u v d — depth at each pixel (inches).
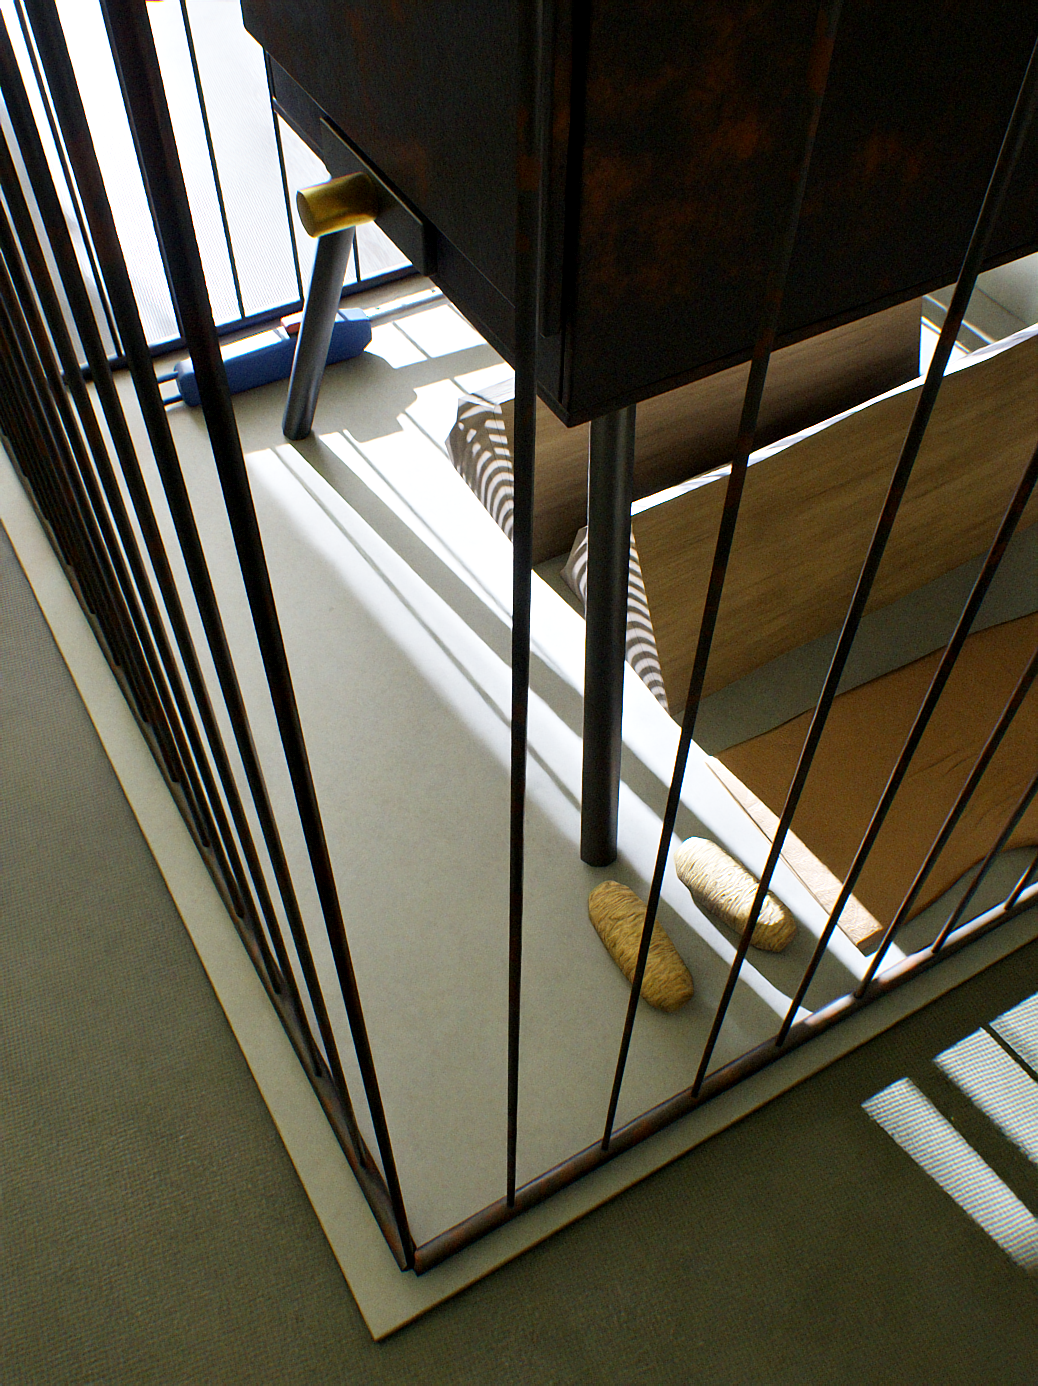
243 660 22.69
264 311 28.89
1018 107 6.34
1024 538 24.75
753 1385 15.57
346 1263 16.29
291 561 24.26
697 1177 17.14
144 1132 17.49
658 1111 17.23
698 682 8.84
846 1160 17.30
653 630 21.09
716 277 14.37
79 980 18.92
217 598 23.64
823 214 14.55
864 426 21.84
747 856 20.16
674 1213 16.85
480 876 19.90
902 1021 18.58
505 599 23.66
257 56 37.79
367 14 14.52
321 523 24.93
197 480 25.70
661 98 12.19
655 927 18.60
